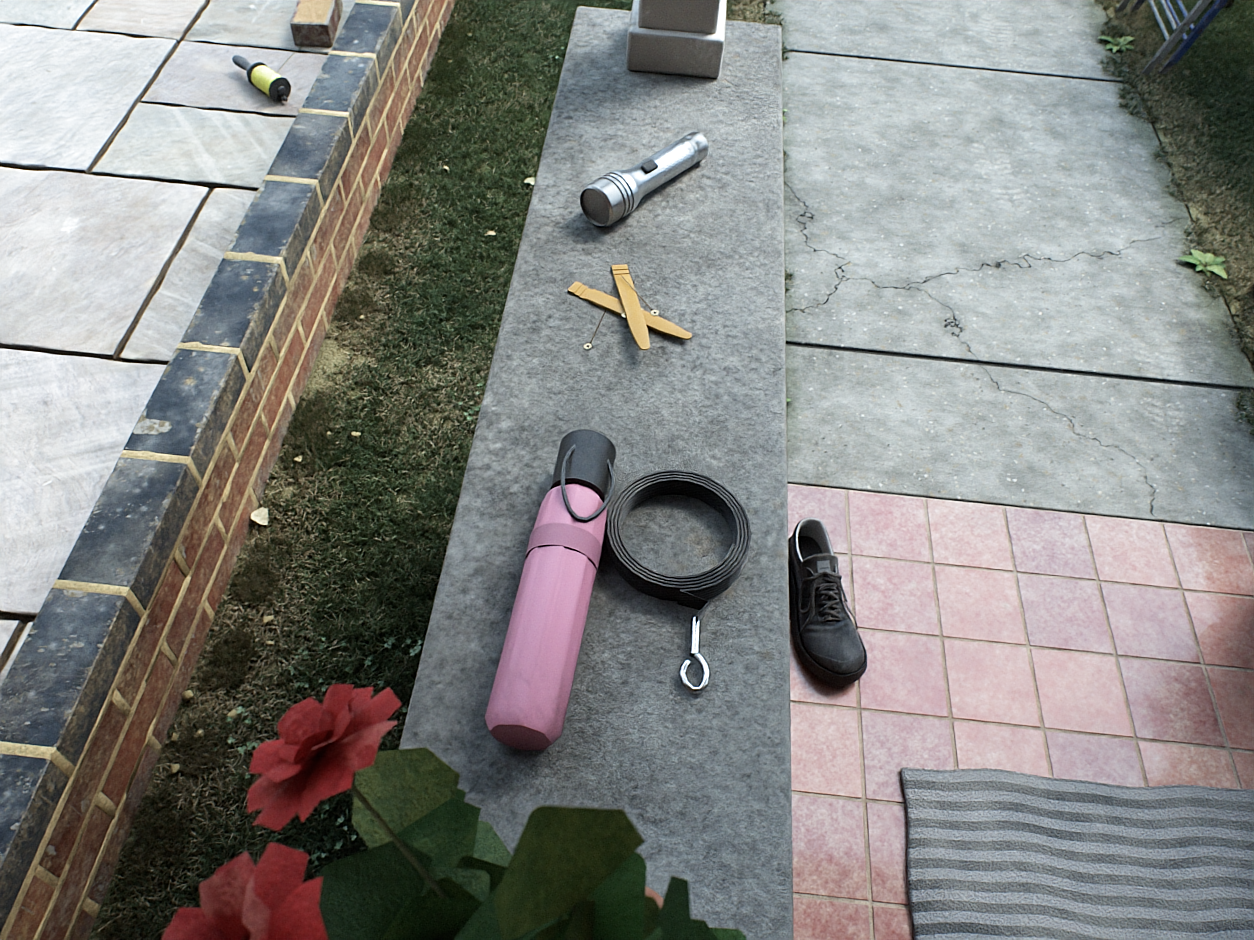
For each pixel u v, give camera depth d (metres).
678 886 0.289
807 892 1.467
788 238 2.397
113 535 1.384
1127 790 1.575
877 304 2.268
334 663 1.590
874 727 1.631
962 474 1.974
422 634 1.645
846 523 1.883
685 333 0.887
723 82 1.154
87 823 1.289
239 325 1.646
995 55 2.968
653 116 1.105
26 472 1.802
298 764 0.313
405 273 2.137
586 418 0.830
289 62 2.665
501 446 0.807
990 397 2.106
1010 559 1.848
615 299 0.914
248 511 1.719
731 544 0.759
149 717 1.430
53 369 1.958
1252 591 1.831
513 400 0.838
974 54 2.966
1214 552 1.881
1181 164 2.654
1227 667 1.733
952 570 1.827
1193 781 1.601
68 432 1.864
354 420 1.881
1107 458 2.018
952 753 1.610
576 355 0.874
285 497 1.760
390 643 1.617
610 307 0.907
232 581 1.646
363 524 1.758
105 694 1.301
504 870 0.403
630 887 0.300
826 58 2.912
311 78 2.624
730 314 0.915
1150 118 2.788
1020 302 2.296
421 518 1.785
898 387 2.111
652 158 1.002
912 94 2.815
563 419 0.828
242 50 2.691
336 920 0.351
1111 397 2.123
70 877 1.262
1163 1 2.901
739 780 0.646
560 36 2.796
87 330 2.027
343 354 1.999
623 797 0.636
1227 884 1.497
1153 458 2.024
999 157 2.647
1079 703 1.675
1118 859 1.512
